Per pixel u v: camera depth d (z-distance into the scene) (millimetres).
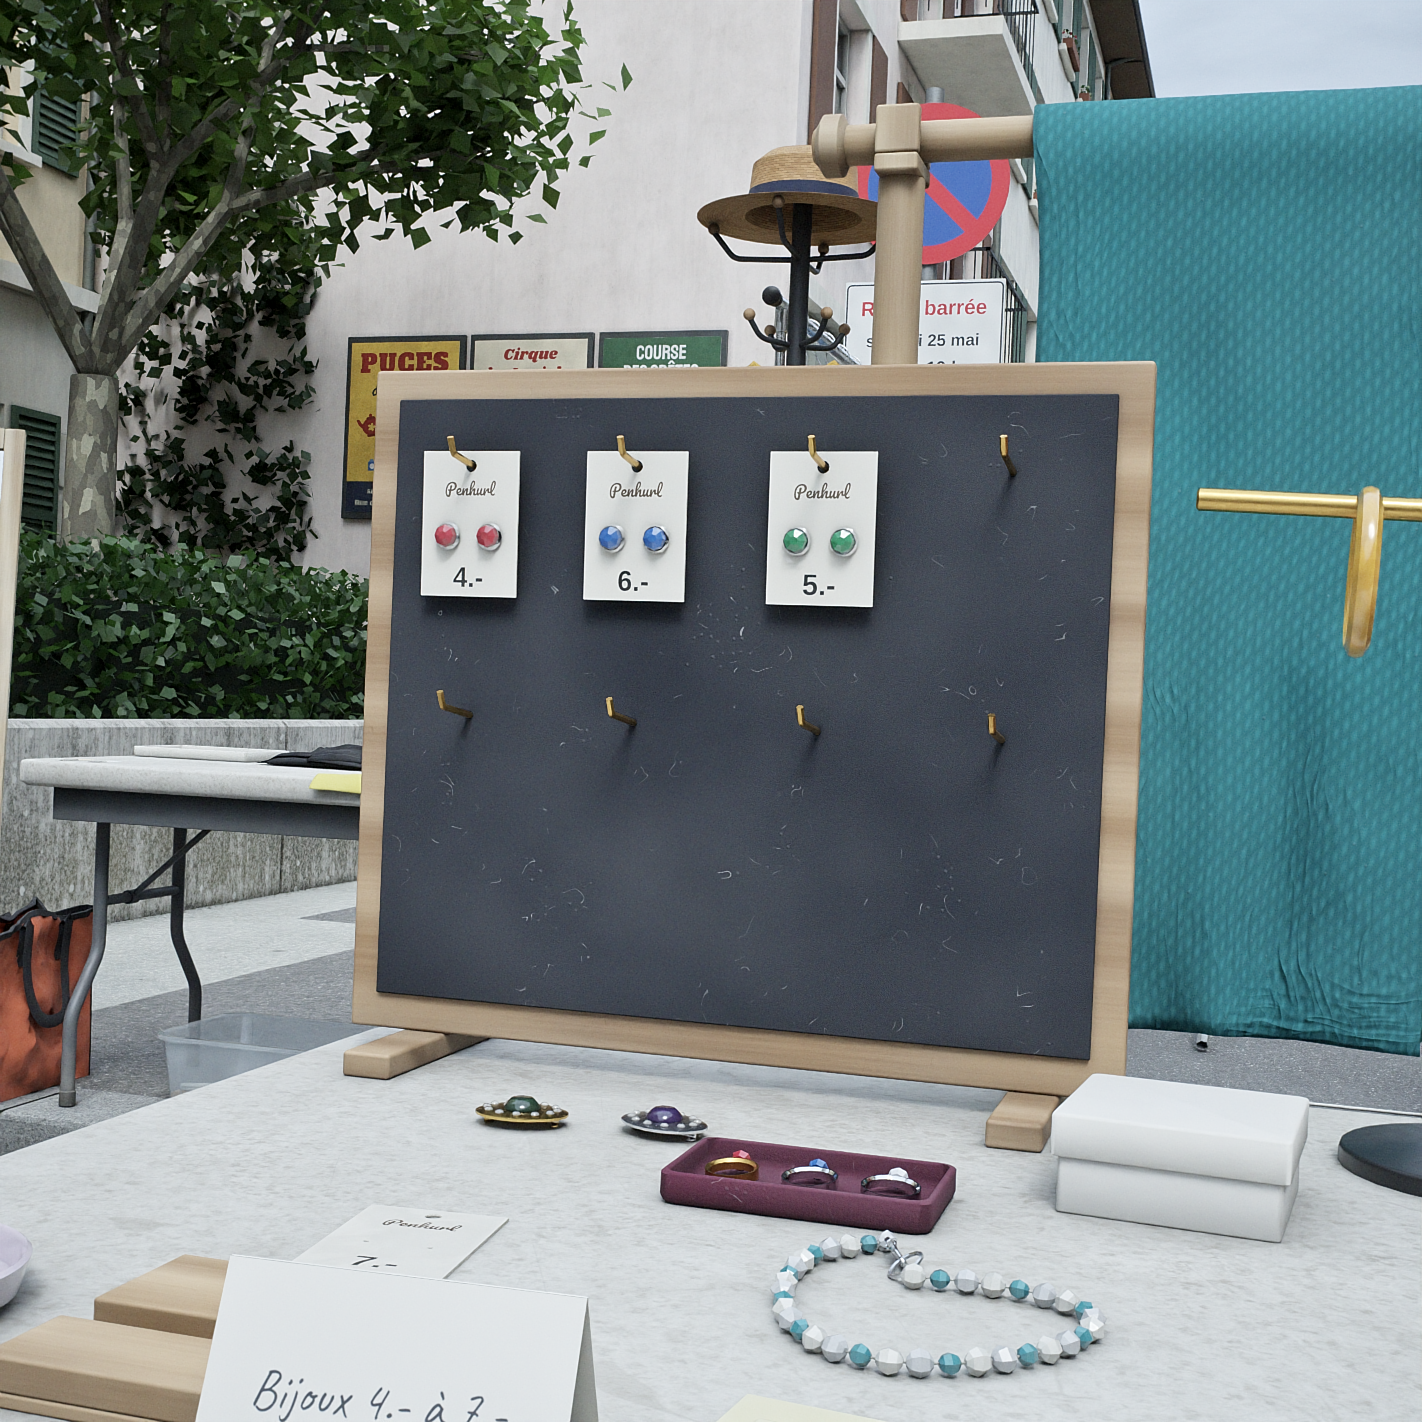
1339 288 915
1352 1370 520
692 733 864
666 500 858
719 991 860
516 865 890
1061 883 813
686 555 865
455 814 899
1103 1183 666
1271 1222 644
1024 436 819
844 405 843
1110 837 810
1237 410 932
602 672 877
